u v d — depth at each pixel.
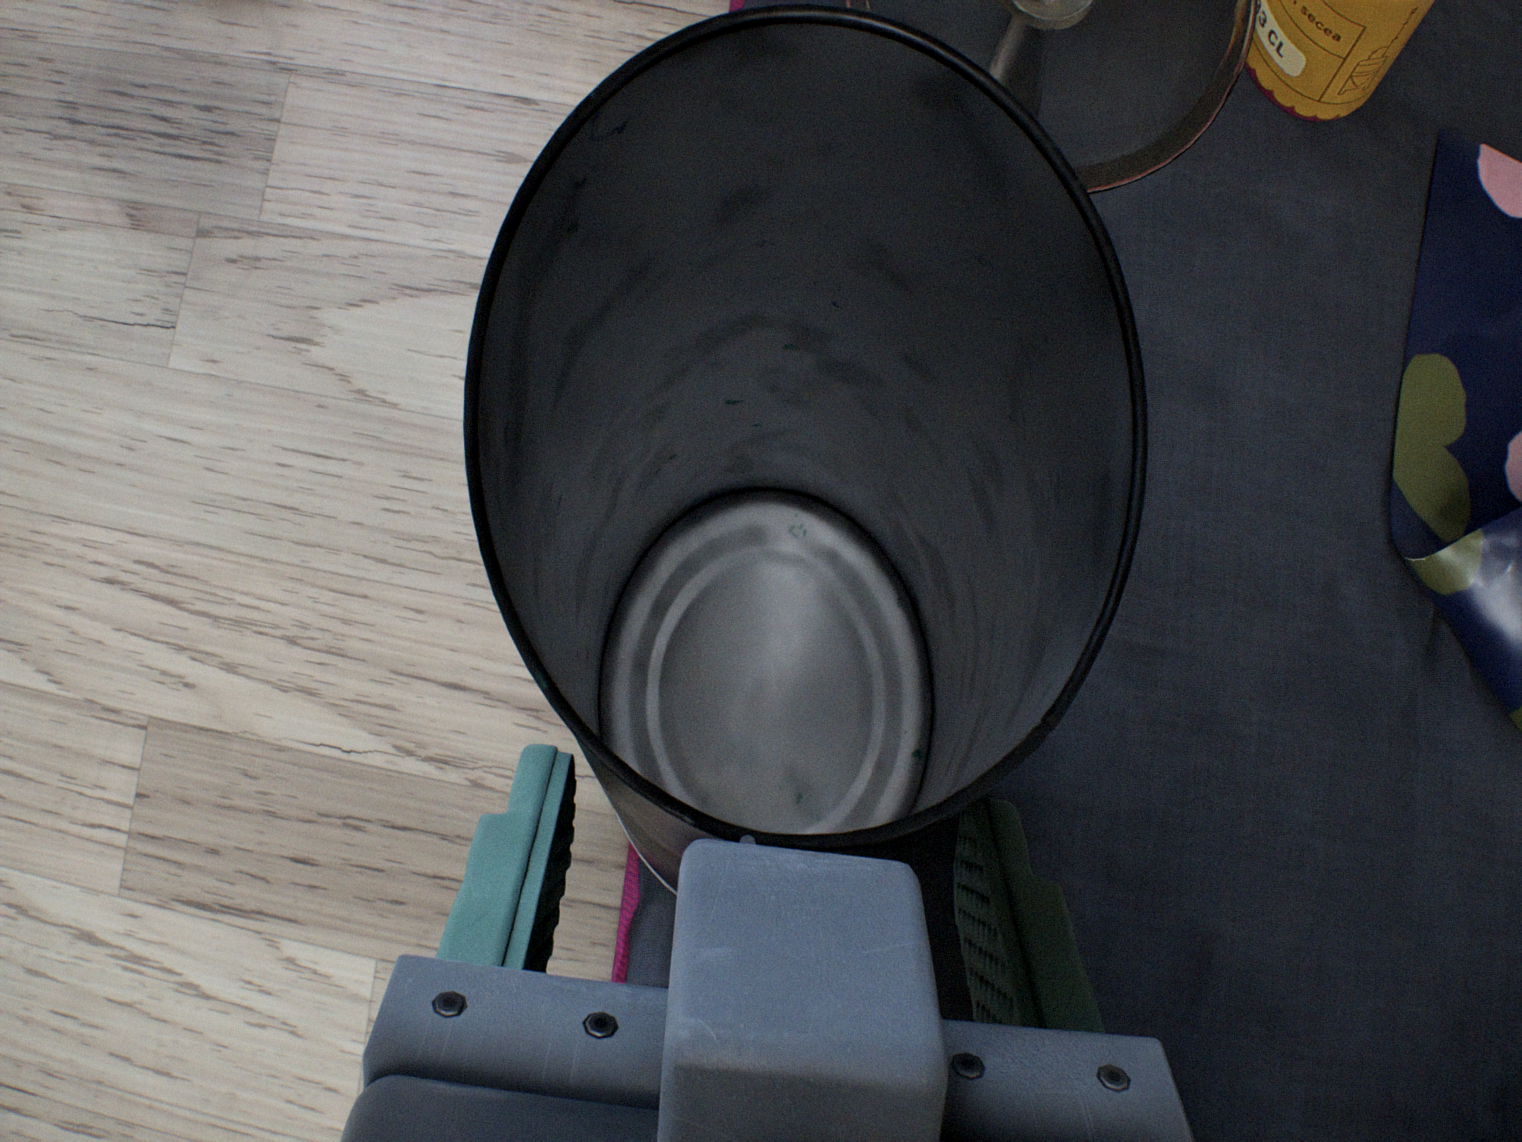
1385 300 0.415
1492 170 0.419
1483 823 0.381
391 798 0.379
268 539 0.394
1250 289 0.415
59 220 0.414
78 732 0.381
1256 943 0.374
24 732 0.380
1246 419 0.406
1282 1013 0.369
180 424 0.401
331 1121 0.360
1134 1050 0.183
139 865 0.373
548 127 0.423
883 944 0.157
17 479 0.396
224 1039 0.364
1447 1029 0.368
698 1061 0.141
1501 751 0.384
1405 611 0.395
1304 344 0.412
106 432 0.400
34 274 0.410
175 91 0.424
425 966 0.181
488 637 0.389
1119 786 0.383
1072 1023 0.208
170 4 0.431
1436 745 0.385
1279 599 0.395
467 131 0.422
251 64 0.426
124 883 0.372
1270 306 0.414
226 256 0.412
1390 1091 0.365
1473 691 0.389
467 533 0.395
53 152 0.419
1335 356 0.411
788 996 0.148
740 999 0.146
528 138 0.422
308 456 0.399
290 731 0.382
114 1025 0.364
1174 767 0.384
